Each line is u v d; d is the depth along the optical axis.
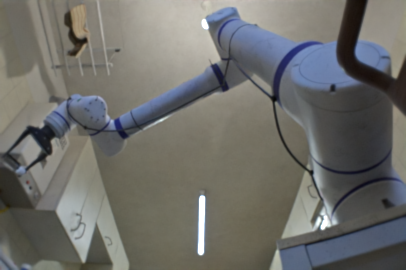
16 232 1.582
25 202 1.425
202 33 2.062
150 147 2.716
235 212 3.337
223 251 3.877
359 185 0.463
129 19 1.984
